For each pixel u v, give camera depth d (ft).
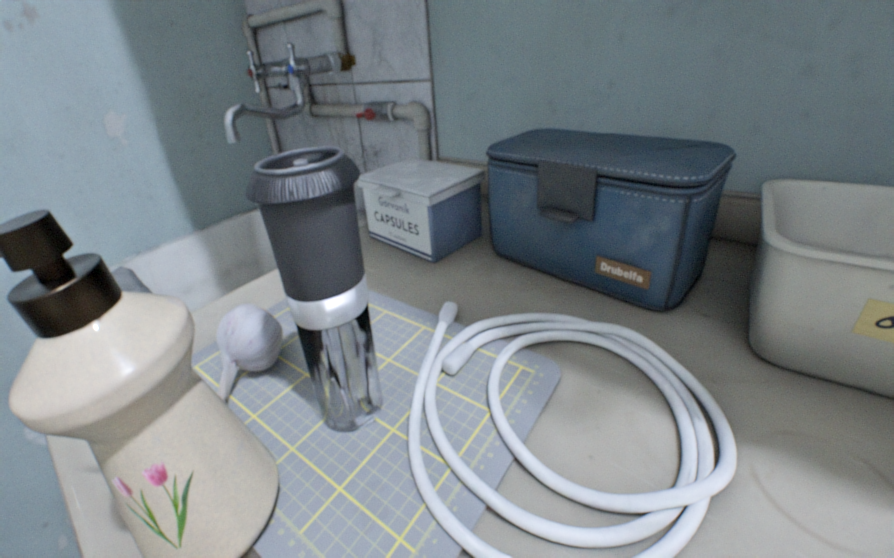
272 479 0.749
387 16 2.205
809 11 1.193
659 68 1.493
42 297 0.468
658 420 0.872
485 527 0.720
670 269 1.110
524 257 1.479
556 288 1.354
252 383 1.093
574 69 1.692
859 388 0.877
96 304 0.508
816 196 1.100
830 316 0.846
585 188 1.177
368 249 1.769
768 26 1.263
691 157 1.089
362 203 2.982
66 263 0.506
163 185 2.903
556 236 1.337
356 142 2.773
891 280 0.762
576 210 1.223
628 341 1.055
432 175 1.653
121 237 2.777
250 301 1.490
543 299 1.307
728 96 1.390
